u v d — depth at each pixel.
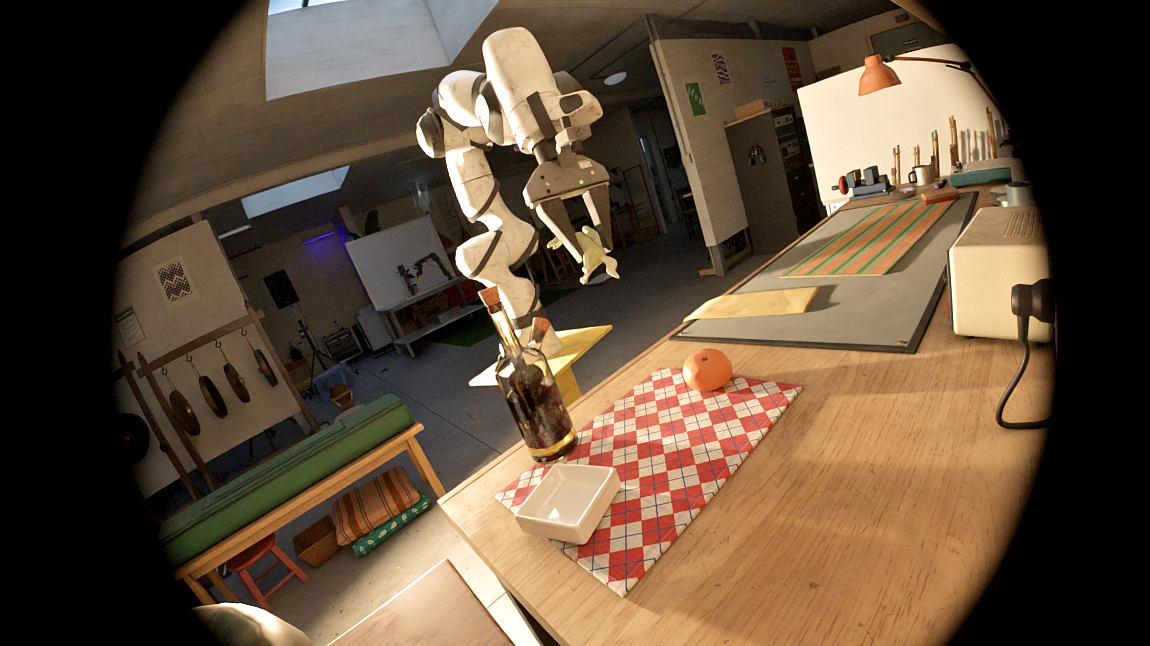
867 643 0.229
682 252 6.058
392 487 2.128
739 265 4.359
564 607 0.345
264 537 1.826
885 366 0.490
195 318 3.242
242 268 6.561
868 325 0.586
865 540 0.298
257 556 1.685
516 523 0.472
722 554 0.340
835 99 1.884
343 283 7.718
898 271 0.718
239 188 3.441
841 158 1.995
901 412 0.408
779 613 0.274
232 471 3.663
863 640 0.232
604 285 5.834
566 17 3.000
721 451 0.457
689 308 3.646
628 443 0.535
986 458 0.310
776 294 0.823
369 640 0.297
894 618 0.235
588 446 0.561
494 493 0.543
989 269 0.407
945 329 0.507
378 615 0.321
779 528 0.342
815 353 0.581
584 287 6.212
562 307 5.474
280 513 1.682
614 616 0.321
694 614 0.299
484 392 3.496
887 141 1.800
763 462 0.424
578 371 3.191
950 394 0.399
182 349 2.955
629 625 0.309
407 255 6.471
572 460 0.544
